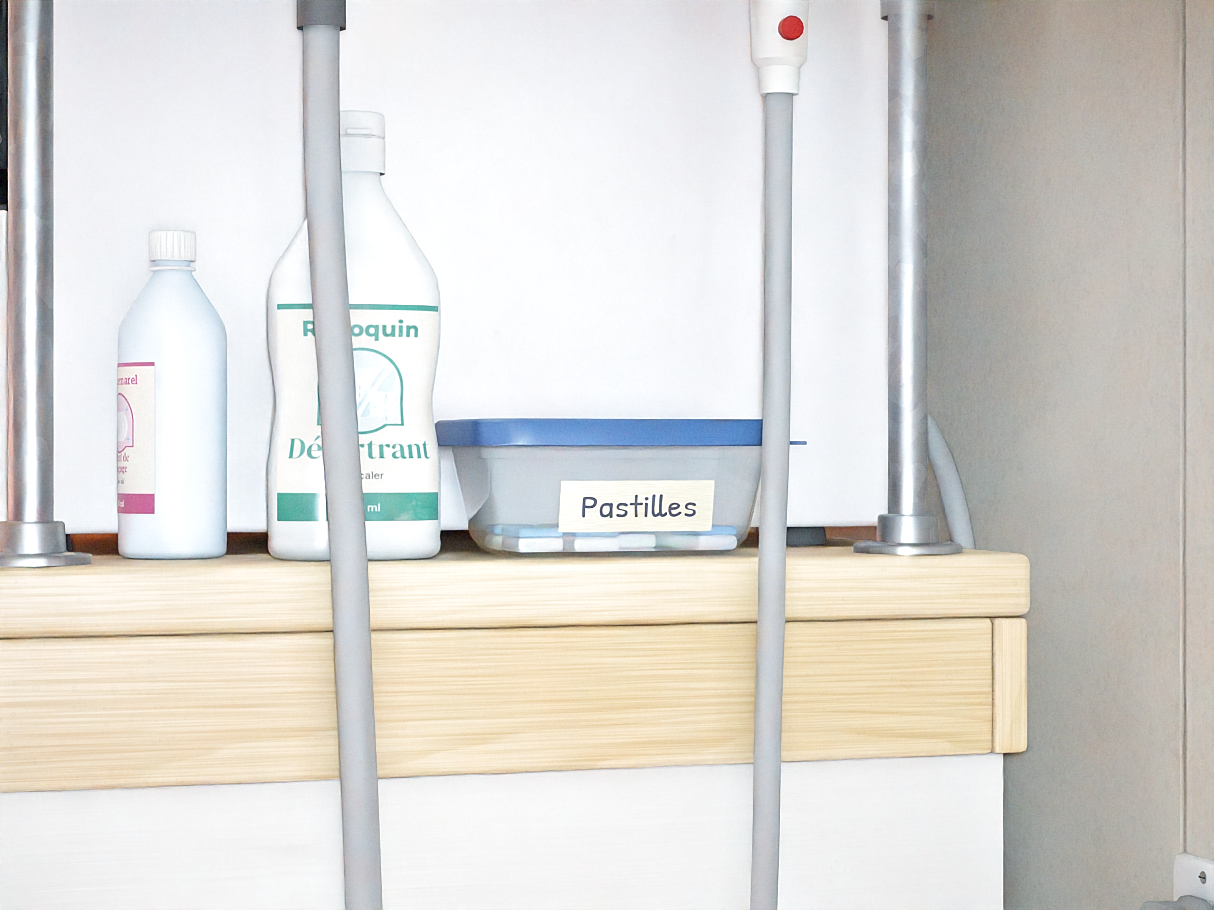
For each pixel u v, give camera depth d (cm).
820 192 155.3
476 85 148.7
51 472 131.3
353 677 131.0
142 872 131.1
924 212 145.9
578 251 150.6
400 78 147.3
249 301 144.6
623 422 137.6
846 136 155.8
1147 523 145.1
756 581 140.1
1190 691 140.6
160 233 137.9
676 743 138.9
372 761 131.4
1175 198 142.1
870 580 142.1
